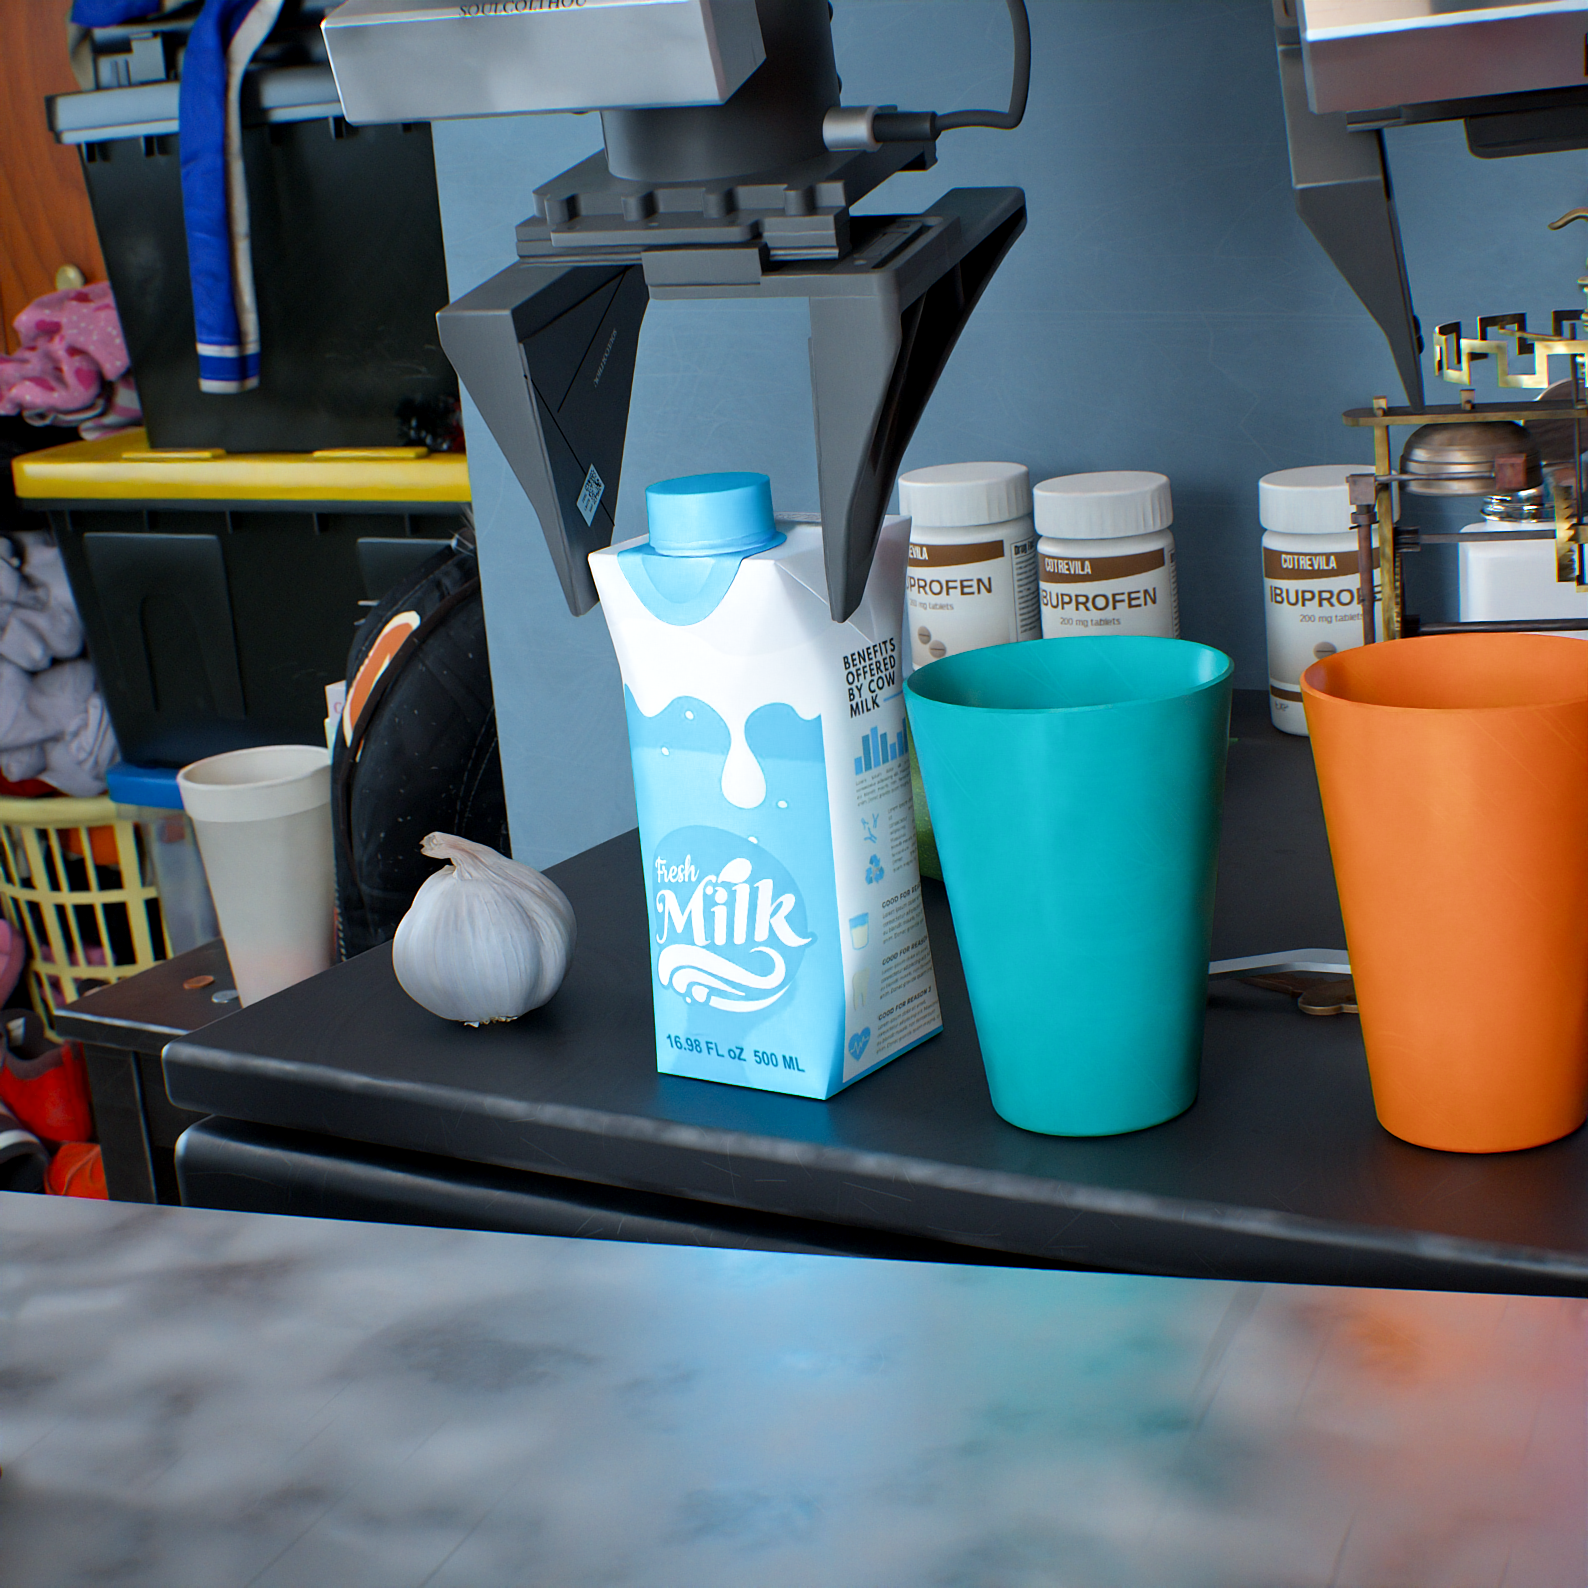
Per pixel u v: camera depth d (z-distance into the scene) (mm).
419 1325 585
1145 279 1122
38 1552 502
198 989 1863
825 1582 473
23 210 3751
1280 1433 507
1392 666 681
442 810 1455
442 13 606
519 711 1347
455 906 789
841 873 714
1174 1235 645
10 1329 597
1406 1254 615
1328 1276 626
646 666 713
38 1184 3038
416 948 791
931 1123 704
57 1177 2986
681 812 717
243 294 2849
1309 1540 470
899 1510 494
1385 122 661
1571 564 775
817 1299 581
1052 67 1119
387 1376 563
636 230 667
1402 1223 620
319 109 2750
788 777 705
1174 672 702
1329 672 669
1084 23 1107
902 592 727
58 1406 560
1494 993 635
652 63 596
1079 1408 525
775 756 704
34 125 3702
